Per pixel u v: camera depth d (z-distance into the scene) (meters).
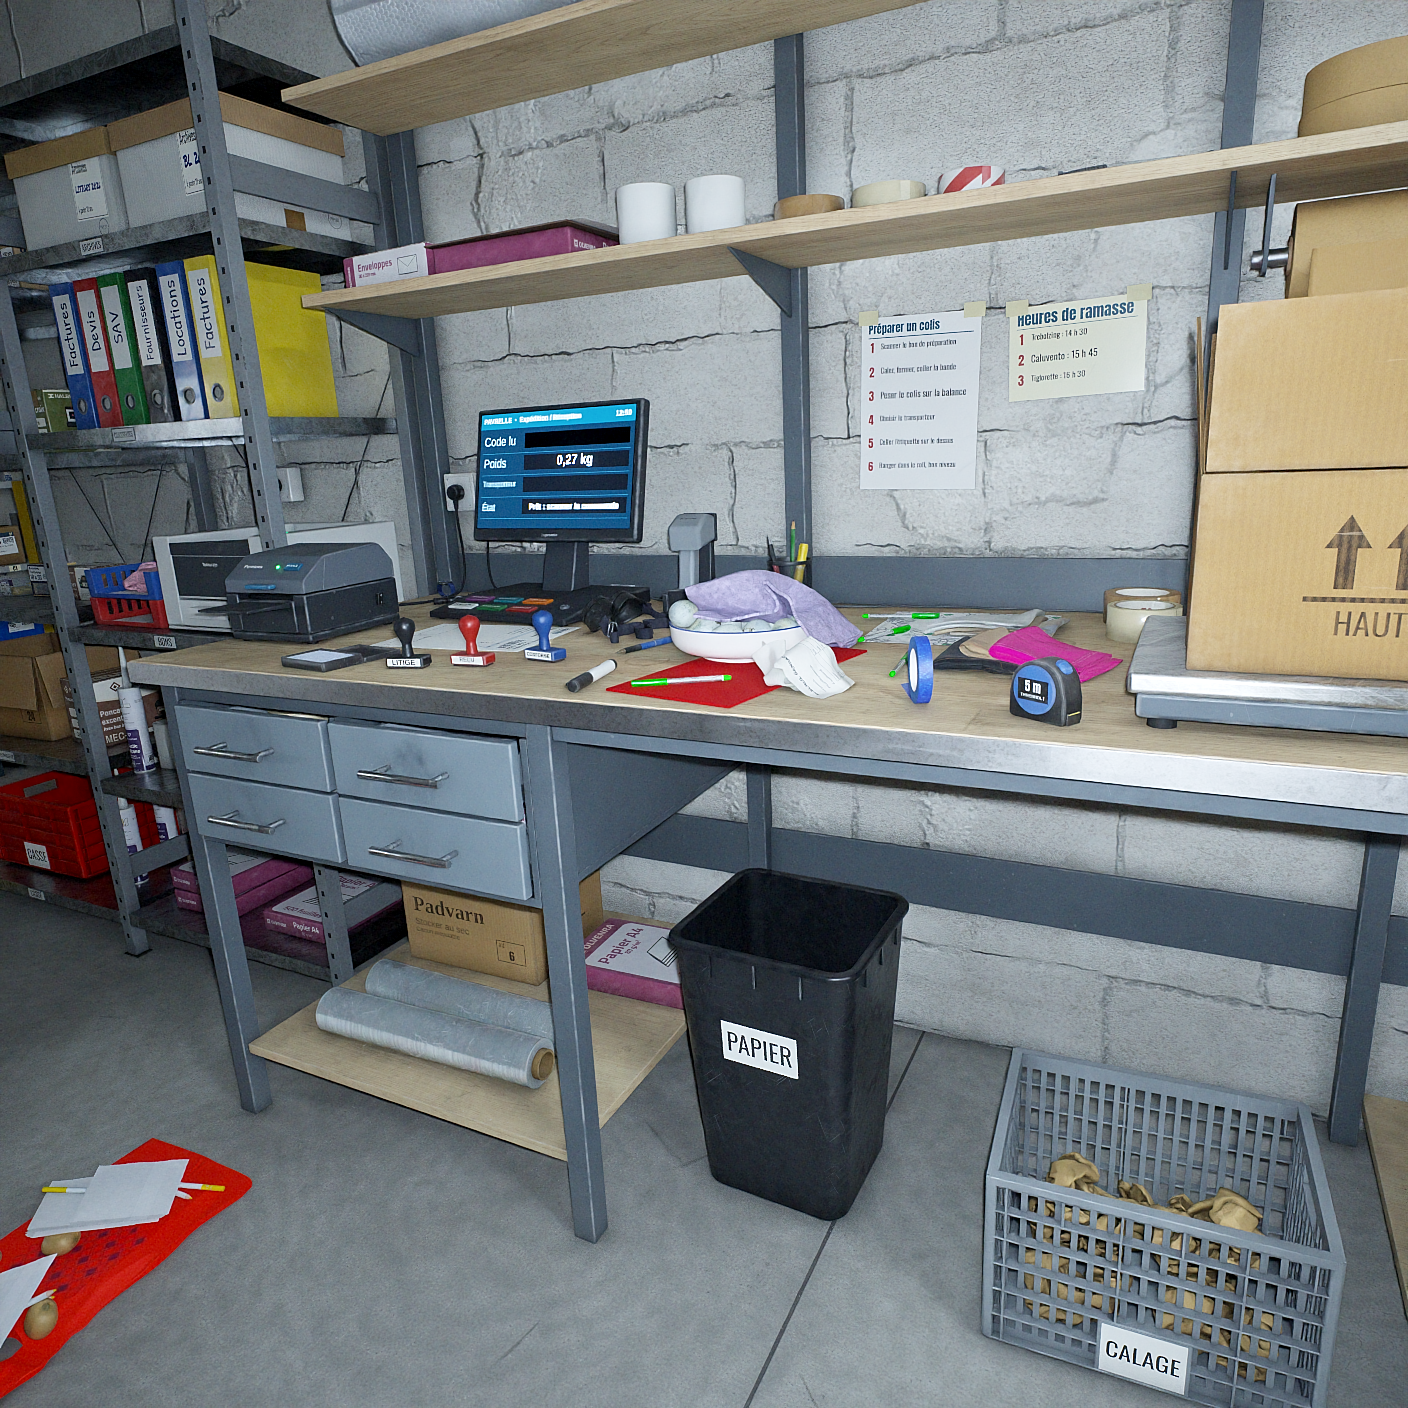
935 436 1.719
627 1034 1.806
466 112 1.904
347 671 1.457
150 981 2.372
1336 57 1.162
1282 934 1.642
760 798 2.003
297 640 1.693
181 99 1.818
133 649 2.774
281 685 1.460
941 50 1.568
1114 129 1.489
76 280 2.116
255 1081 1.855
